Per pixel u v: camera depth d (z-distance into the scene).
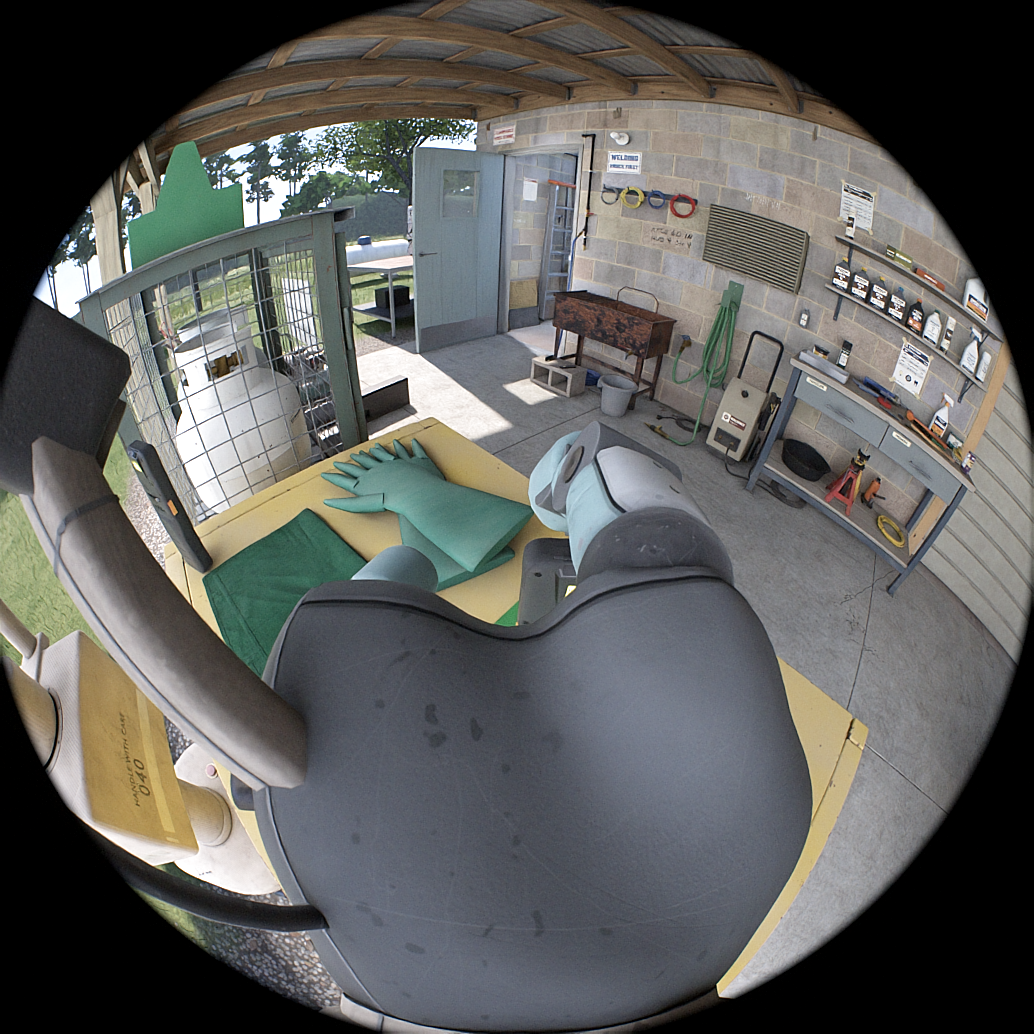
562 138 2.100
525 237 3.624
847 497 1.753
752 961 0.407
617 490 0.062
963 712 0.826
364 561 0.453
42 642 0.286
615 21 0.547
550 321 4.531
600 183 2.189
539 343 3.791
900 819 0.605
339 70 0.858
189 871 0.427
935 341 0.993
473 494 0.495
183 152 0.211
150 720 0.445
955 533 1.380
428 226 2.677
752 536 1.827
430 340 3.447
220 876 0.455
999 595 1.045
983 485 1.091
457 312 3.446
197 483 0.635
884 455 1.657
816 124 0.802
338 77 0.896
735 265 1.792
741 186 1.503
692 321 2.365
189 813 0.457
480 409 2.624
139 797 0.278
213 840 0.510
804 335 1.787
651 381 2.888
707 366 2.459
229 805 0.620
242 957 0.358
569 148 2.151
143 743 0.380
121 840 0.183
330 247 0.474
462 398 2.744
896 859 0.470
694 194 1.773
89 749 0.228
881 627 1.350
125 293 0.271
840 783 0.244
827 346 1.695
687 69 0.895
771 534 1.845
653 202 2.020
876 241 1.048
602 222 2.402
